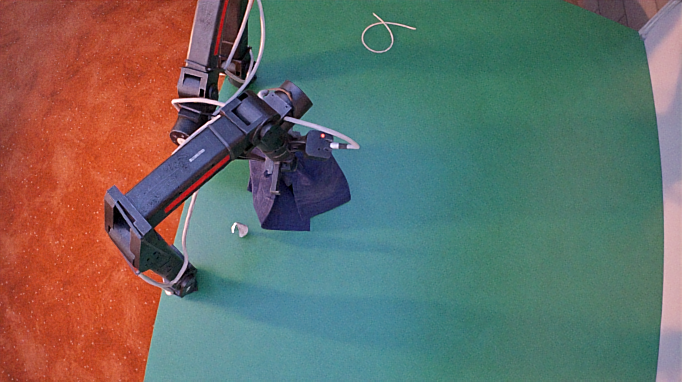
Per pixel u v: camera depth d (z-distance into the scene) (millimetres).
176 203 596
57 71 1957
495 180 1073
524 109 1138
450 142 1094
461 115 1118
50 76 1947
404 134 1091
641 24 1410
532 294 999
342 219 1022
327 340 945
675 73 1088
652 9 1337
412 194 1049
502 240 1032
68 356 1586
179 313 938
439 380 932
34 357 1565
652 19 1194
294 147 793
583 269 1023
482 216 1045
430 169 1070
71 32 2029
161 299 944
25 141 1840
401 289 986
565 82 1177
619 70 1214
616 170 1109
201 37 773
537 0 1263
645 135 1153
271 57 1131
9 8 2069
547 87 1165
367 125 1092
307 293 971
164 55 2006
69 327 1622
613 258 1036
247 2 866
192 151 600
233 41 916
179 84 813
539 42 1211
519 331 972
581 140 1126
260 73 1116
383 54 1154
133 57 1996
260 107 644
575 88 1174
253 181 1007
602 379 945
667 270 1019
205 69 791
